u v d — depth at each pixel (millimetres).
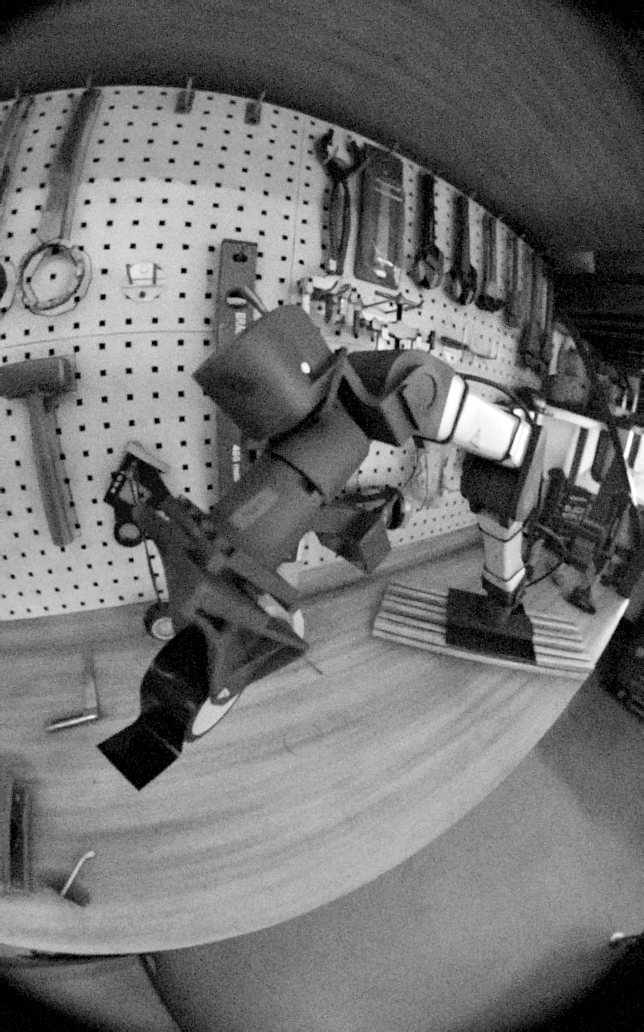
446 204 459
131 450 391
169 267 332
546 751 921
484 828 670
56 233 216
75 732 315
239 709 423
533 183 384
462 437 245
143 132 208
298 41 134
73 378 330
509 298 618
